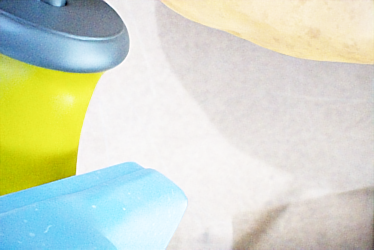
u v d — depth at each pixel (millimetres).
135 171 80
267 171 174
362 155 171
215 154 173
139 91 169
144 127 172
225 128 171
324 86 166
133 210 69
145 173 79
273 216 178
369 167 172
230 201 177
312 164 173
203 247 182
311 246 181
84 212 61
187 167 175
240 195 177
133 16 162
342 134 170
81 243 56
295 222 178
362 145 170
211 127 171
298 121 169
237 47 164
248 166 174
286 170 174
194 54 165
